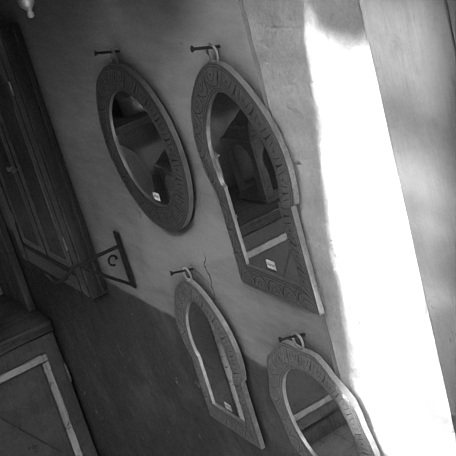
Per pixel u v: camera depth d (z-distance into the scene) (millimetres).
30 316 2902
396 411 1446
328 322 1517
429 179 1084
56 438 2920
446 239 1101
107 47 1776
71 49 1920
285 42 1313
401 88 1061
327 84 1272
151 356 2246
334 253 1414
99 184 2086
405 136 1088
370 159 1254
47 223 2359
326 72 1265
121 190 1995
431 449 1403
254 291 1671
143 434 2539
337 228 1382
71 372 2897
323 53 1252
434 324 1182
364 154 1261
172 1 1510
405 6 1006
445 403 1335
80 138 2072
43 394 2877
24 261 2842
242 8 1362
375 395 1483
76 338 2707
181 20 1510
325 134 1322
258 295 1665
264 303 1658
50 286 2718
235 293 1738
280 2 1286
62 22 1904
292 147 1399
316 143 1347
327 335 1528
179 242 1855
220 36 1433
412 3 996
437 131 1042
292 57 1315
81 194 2206
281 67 1347
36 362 2843
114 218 2092
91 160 2069
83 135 2050
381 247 1311
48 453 2912
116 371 2518
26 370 2833
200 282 1847
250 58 1388
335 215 1374
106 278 2292
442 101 1018
